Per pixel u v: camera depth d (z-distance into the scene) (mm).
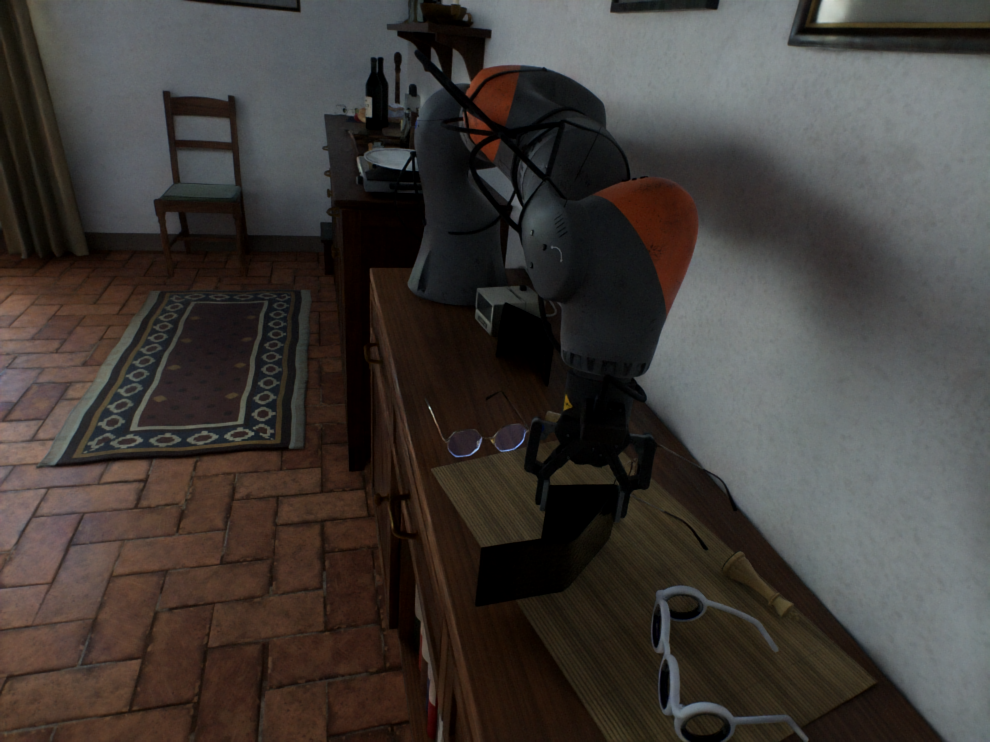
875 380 622
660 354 1022
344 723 1338
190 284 3428
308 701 1374
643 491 843
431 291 1383
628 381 655
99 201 3651
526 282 1559
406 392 1027
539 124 717
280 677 1419
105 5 3223
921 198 566
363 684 1422
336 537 1824
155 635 1486
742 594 694
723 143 839
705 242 888
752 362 801
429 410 984
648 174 1035
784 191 733
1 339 2693
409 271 1554
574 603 661
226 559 1713
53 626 1483
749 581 688
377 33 3585
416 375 1081
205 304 3193
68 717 1298
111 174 3599
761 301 779
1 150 3169
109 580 1618
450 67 2484
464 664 589
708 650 623
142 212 3735
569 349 642
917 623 588
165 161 3635
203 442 2162
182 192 3395
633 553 736
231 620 1542
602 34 1178
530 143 750
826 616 681
